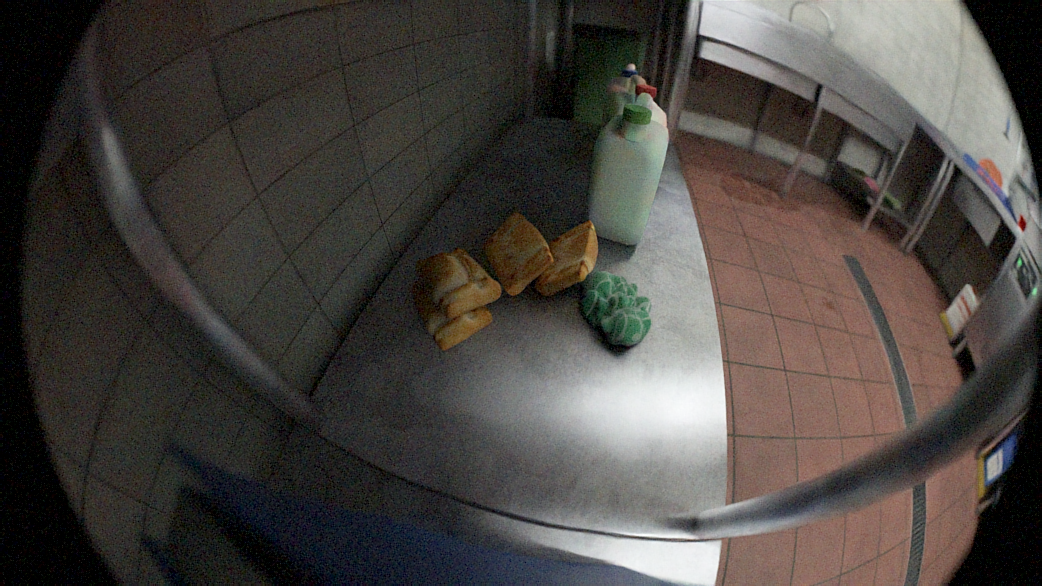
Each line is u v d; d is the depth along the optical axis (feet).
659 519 0.985
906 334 2.332
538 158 2.984
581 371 1.473
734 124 5.637
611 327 1.531
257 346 1.007
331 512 0.524
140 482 0.286
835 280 3.032
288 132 0.957
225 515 0.228
